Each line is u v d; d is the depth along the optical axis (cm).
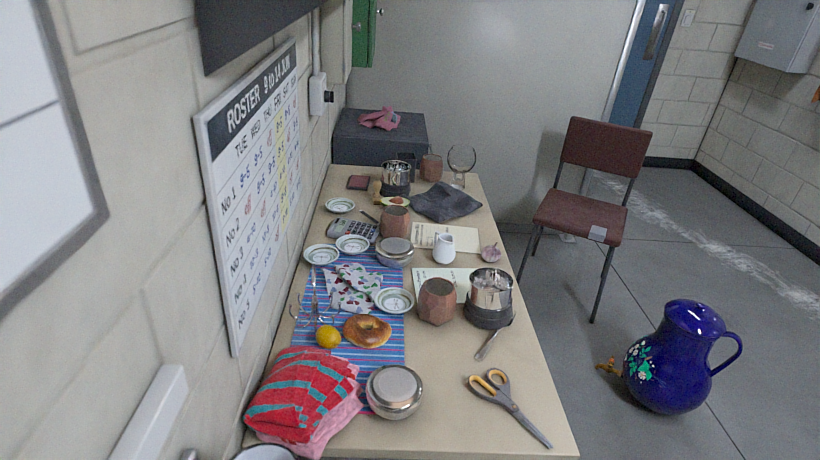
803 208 306.2
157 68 44.3
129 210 40.9
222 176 60.1
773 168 331.5
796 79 316.9
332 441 81.8
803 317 245.5
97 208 33.6
